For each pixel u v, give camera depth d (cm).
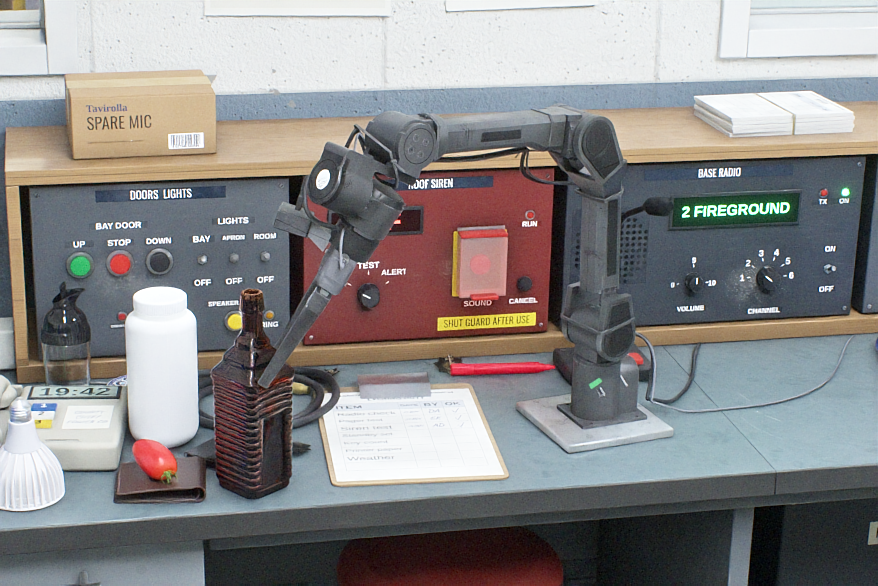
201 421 243.4
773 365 269.7
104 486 225.8
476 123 218.1
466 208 262.9
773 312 279.5
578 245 268.6
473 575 256.4
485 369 262.7
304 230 214.1
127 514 218.7
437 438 240.7
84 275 253.6
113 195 251.0
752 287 277.3
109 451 228.6
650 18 284.2
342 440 239.4
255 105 275.3
